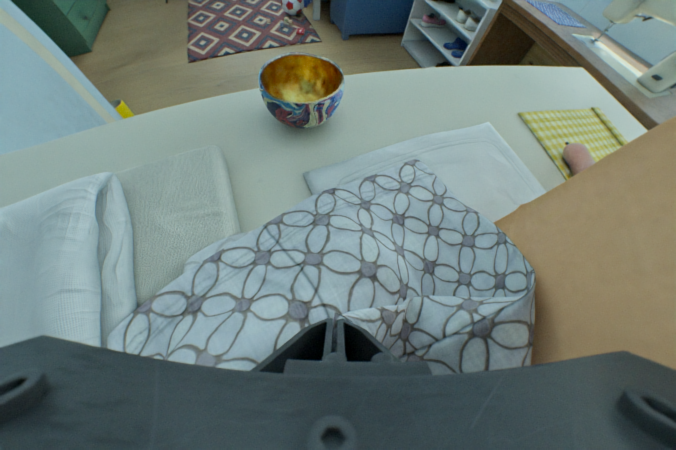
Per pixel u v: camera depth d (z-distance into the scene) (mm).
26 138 459
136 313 100
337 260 113
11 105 437
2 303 85
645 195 61
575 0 844
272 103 158
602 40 710
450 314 103
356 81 233
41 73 524
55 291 78
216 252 125
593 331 69
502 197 185
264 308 97
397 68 1662
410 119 215
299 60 184
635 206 64
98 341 80
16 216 99
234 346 80
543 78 289
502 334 87
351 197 158
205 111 199
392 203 170
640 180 63
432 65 1656
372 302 106
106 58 1516
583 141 235
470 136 211
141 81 1412
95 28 1645
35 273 87
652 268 56
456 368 96
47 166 163
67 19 1315
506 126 228
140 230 128
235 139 188
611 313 64
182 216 134
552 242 99
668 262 53
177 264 122
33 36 517
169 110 197
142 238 126
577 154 194
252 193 168
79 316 79
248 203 165
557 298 89
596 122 257
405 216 166
